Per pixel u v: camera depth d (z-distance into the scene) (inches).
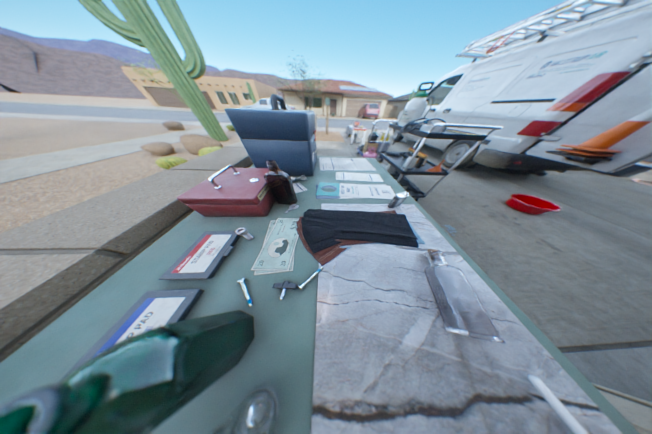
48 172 66.71
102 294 7.27
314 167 22.59
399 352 5.97
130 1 71.04
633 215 59.50
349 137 188.88
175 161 71.98
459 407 4.91
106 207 11.47
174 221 12.84
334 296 7.62
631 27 41.99
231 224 11.87
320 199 15.74
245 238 10.71
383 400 4.96
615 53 43.57
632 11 52.89
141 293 7.39
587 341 24.55
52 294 6.96
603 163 46.43
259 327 6.49
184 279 8.06
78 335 6.00
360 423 4.57
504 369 5.70
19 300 6.22
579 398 5.19
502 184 80.50
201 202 10.61
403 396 5.05
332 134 203.16
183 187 14.65
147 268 8.48
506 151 67.32
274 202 14.84
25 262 7.53
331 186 18.39
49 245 8.39
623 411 11.69
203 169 18.79
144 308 6.49
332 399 4.93
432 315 7.12
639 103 41.17
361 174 22.28
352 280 8.38
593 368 21.89
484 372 5.61
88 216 10.53
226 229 11.38
